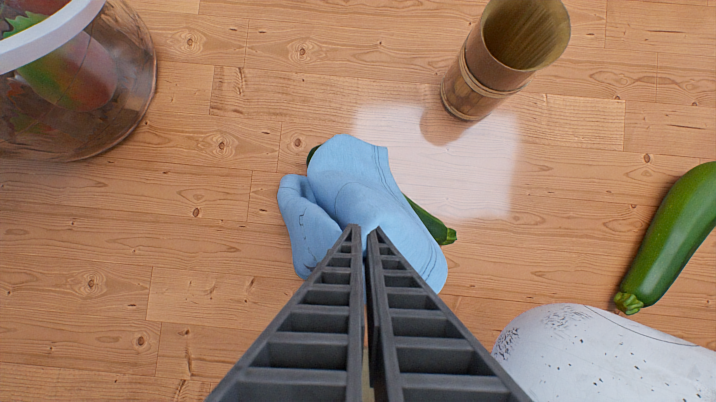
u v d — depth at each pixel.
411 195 0.374
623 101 0.378
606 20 0.384
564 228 0.370
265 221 0.374
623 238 0.369
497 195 0.373
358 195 0.172
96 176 0.379
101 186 0.378
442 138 0.378
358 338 0.058
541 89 0.380
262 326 0.367
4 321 0.370
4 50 0.188
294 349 0.057
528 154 0.376
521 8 0.269
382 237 0.105
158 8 0.390
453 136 0.378
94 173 0.379
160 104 0.383
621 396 0.130
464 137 0.377
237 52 0.386
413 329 0.066
